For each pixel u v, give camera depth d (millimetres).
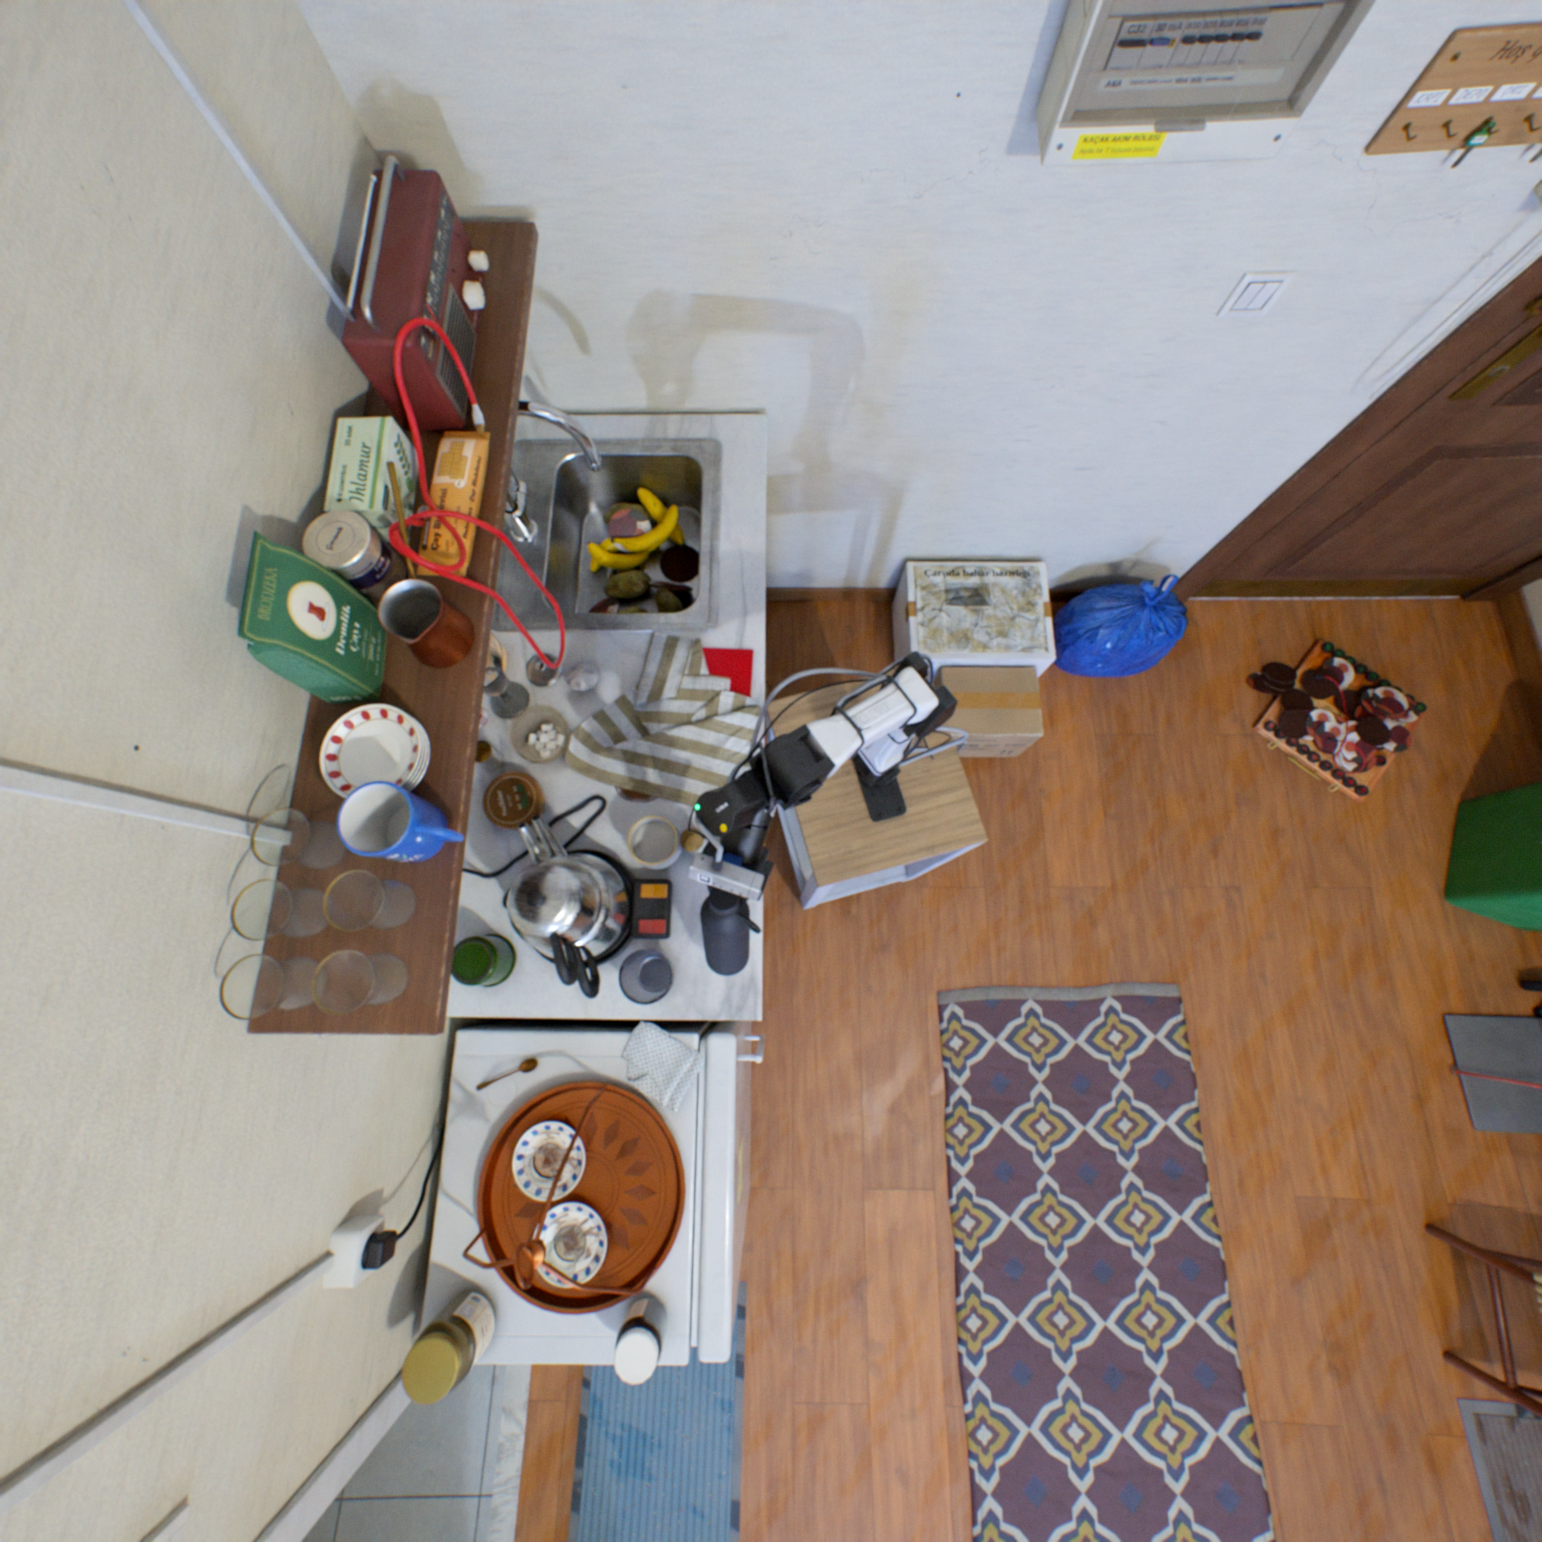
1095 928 2132
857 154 1067
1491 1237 1914
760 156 1070
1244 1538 1751
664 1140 1217
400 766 861
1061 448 1689
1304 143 1061
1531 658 2285
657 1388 1835
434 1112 1258
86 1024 631
